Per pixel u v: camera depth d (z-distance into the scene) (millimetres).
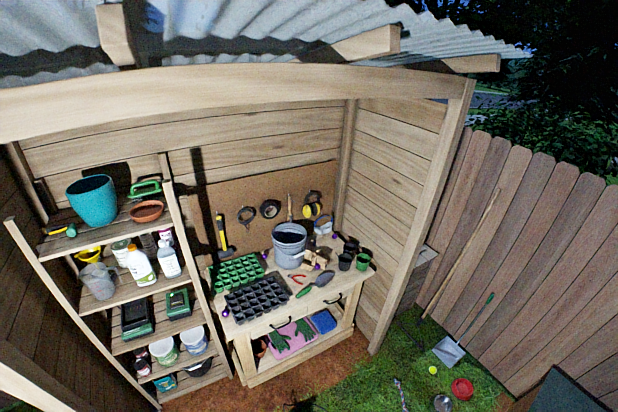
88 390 957
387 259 1707
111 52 326
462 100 954
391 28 513
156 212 1053
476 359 2045
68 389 754
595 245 1128
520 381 1657
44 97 359
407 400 1785
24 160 865
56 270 1043
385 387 1874
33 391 609
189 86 486
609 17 9200
